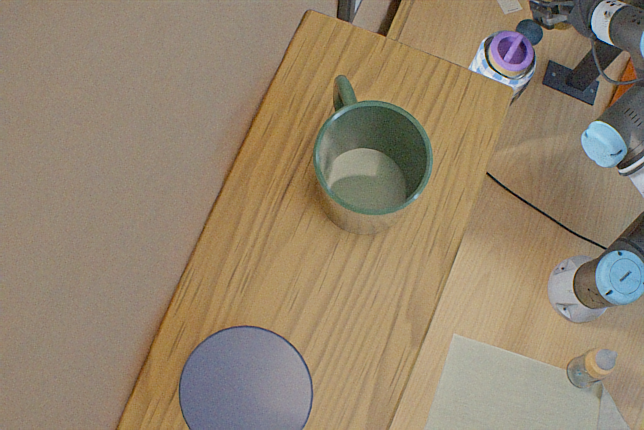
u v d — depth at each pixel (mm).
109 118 277
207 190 487
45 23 199
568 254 1197
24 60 196
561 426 1120
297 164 526
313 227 514
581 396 1133
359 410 481
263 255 508
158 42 295
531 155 1243
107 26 241
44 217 252
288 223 514
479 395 1135
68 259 290
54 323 299
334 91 483
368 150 523
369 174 518
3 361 257
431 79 545
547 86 1279
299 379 427
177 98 350
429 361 1150
